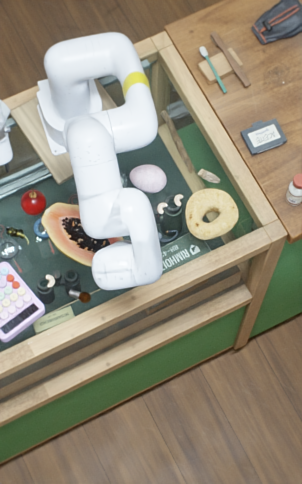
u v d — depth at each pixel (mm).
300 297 2681
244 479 2764
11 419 2275
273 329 2926
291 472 2773
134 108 1753
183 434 2807
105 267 1697
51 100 2047
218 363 2885
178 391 2852
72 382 2286
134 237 1675
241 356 2894
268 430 2815
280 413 2834
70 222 1984
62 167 2075
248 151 2112
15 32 3292
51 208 1988
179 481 2759
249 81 2175
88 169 1660
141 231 1672
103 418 2820
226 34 2219
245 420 2825
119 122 1739
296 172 2095
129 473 2764
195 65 2188
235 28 2225
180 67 2187
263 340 2913
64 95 1925
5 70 3237
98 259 1705
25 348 1944
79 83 1914
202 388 2857
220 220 2009
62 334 1956
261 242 2036
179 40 2211
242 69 2186
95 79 2155
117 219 1670
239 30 2224
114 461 2776
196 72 2182
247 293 2374
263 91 2167
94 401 2578
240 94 2163
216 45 2193
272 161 2104
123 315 1983
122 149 1762
